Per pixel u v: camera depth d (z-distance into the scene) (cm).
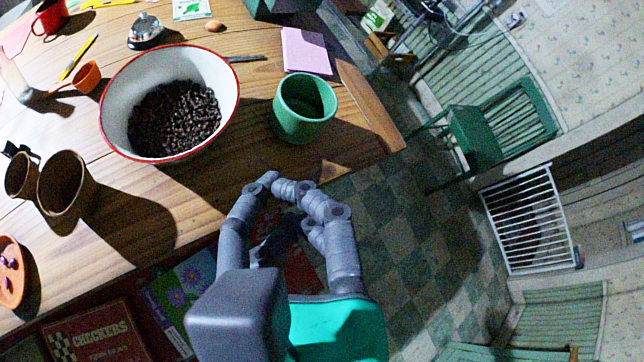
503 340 136.8
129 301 39.8
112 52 27.1
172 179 27.9
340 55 48.5
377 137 45.0
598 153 142.3
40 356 19.6
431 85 169.4
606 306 80.1
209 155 31.0
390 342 111.7
